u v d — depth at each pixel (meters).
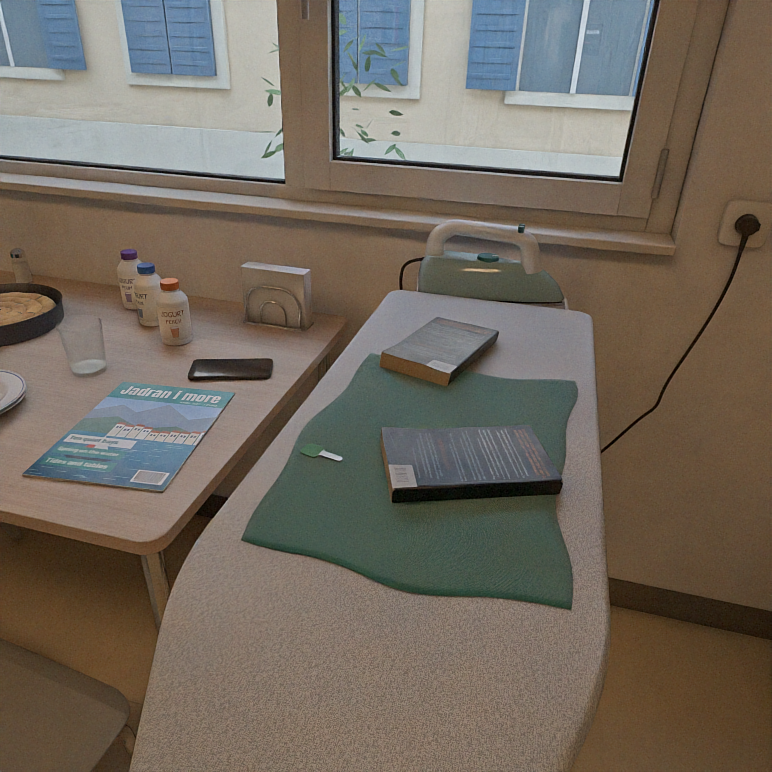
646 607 1.625
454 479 0.636
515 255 1.300
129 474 0.883
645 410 1.382
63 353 1.220
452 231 1.171
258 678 0.456
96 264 1.591
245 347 1.268
